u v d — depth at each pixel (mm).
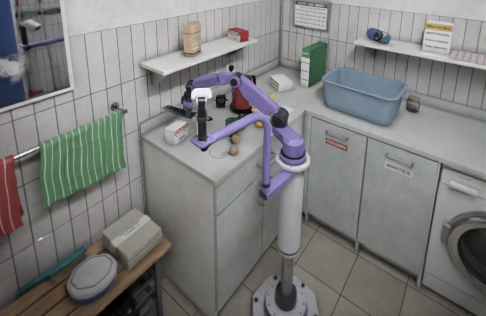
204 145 936
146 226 1586
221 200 1459
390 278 1871
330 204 2078
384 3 2231
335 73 2249
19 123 1259
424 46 1964
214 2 2080
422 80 2161
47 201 1287
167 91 1861
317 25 2571
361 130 1845
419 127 1880
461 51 1957
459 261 1635
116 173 1659
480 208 1572
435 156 1616
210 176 1431
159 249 1549
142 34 1664
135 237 1524
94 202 1580
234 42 2077
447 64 2050
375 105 1868
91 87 1479
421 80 2165
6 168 1154
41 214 1379
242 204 1616
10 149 1247
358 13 2357
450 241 1644
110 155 1499
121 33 1564
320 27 2558
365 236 1956
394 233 1834
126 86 1631
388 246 1871
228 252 1574
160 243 1581
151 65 1626
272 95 2112
